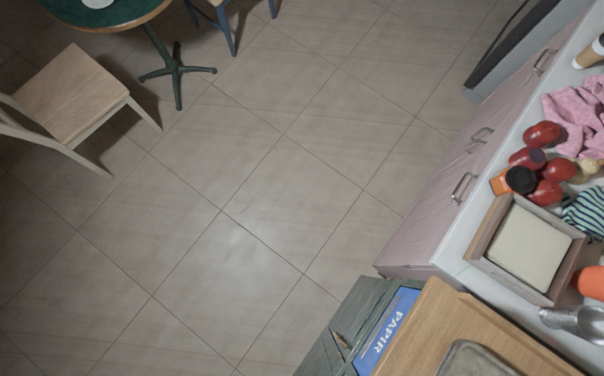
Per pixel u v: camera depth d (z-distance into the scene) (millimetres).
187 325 1603
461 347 625
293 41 2040
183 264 1682
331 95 1938
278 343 1580
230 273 1669
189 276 1666
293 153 1841
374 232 1722
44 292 1647
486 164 983
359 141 1859
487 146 1100
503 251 761
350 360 885
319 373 1065
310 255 1692
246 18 2090
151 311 1622
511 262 755
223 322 1606
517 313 773
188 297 1638
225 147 1852
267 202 1767
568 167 788
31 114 1408
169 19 2090
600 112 906
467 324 674
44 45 2037
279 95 1938
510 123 1037
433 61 1999
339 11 2101
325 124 1887
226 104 1924
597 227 815
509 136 897
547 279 745
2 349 1581
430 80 1964
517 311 774
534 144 854
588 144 850
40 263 1685
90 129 1446
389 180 1797
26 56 2016
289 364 1555
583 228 784
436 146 1850
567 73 945
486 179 861
